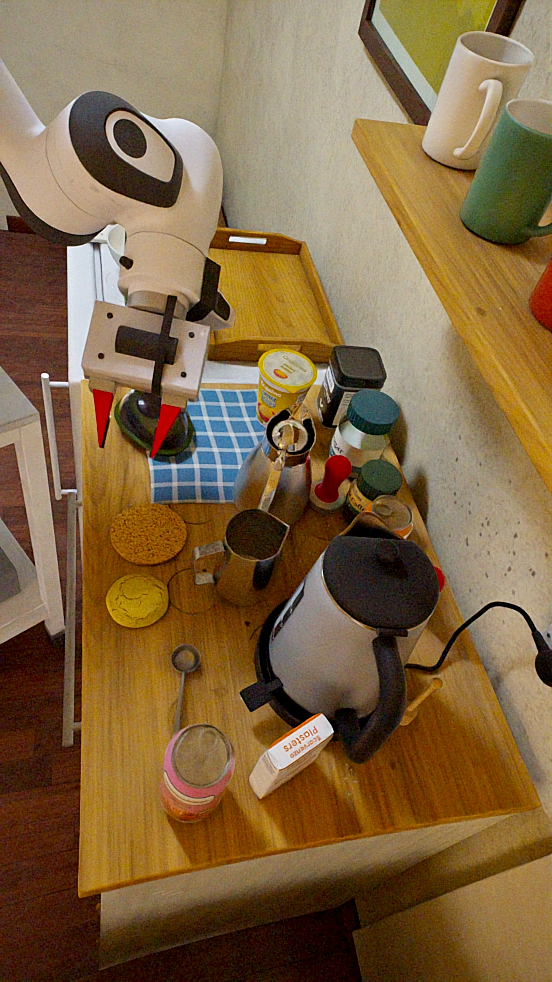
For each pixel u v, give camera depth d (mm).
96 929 1292
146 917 869
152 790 661
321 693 677
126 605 768
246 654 773
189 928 1097
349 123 1260
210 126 2516
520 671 791
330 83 1353
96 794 650
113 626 763
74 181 598
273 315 1244
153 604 776
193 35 2292
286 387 935
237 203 2212
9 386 1021
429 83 957
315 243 1460
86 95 582
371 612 586
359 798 696
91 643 745
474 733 768
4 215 2641
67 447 2025
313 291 1318
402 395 1064
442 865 995
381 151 717
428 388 982
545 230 602
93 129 573
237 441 994
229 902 943
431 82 952
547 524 734
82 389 1001
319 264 1438
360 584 600
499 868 856
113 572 808
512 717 810
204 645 769
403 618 589
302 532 907
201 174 655
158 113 2449
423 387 996
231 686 744
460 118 686
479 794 725
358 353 1011
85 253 1269
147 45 2290
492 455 829
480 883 860
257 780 652
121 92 2379
